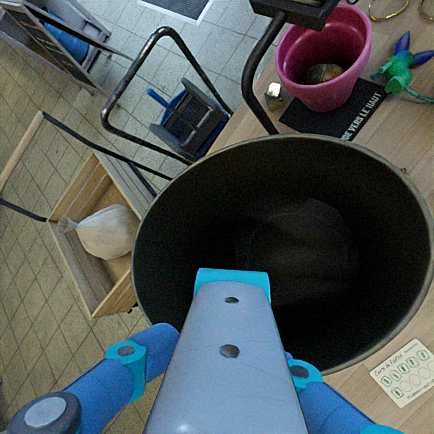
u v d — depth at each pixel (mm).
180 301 313
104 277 1127
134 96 2201
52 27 2204
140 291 282
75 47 2397
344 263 371
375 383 404
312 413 68
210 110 1045
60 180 2546
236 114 602
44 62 2288
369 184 227
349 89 440
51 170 2654
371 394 404
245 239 432
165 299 299
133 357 84
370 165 200
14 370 2433
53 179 2610
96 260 1176
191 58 798
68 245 1126
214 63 1838
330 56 481
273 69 574
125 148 2152
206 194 323
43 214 2600
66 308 2204
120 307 1027
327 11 251
